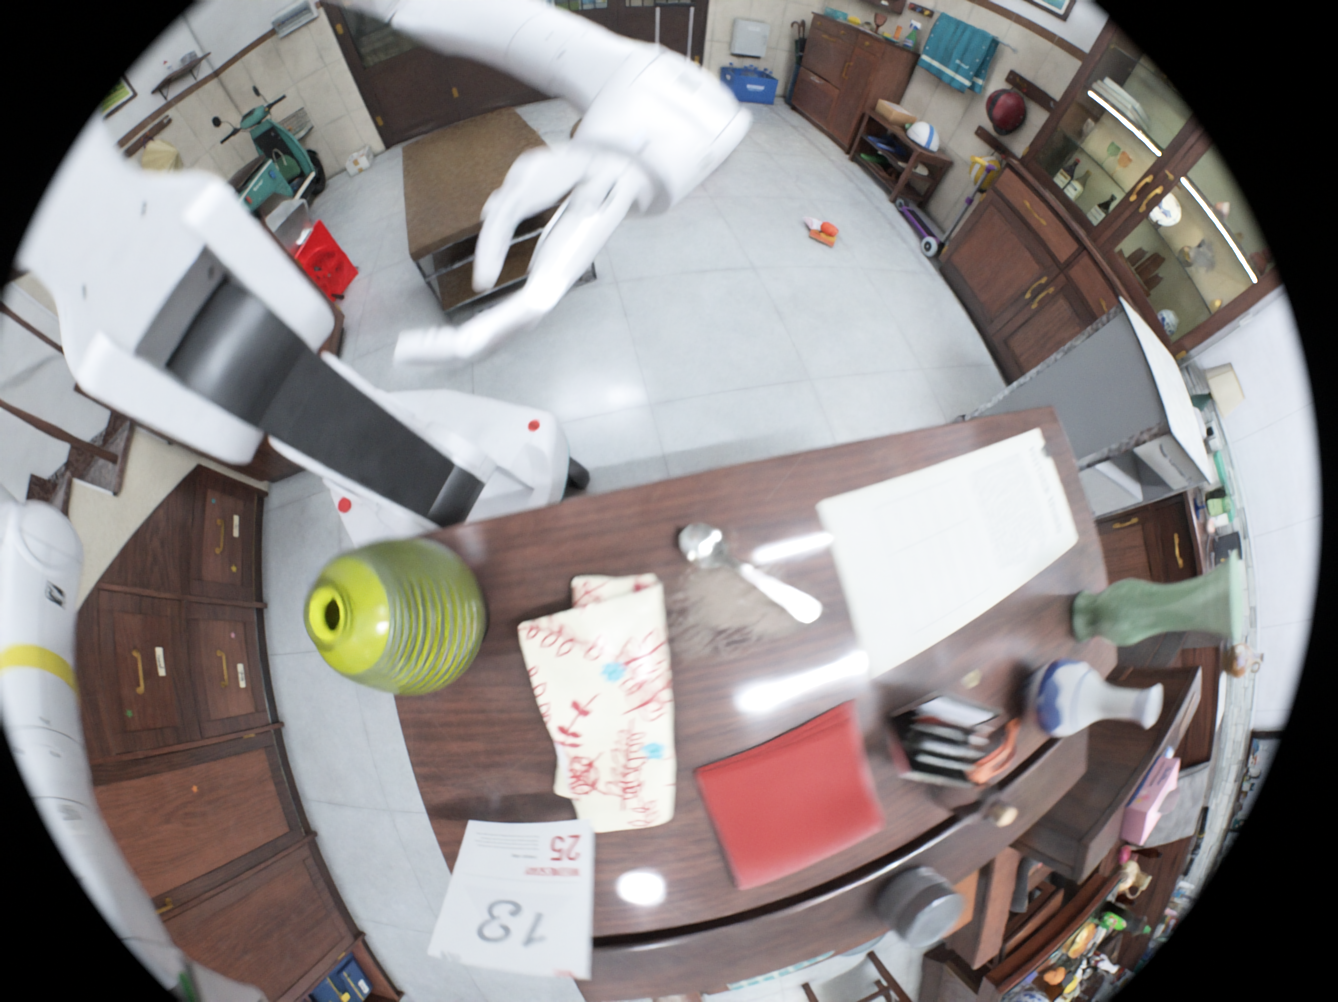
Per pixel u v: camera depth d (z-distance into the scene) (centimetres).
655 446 120.5
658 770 25.8
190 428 18.8
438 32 14.4
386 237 153.3
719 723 28.7
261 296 20.8
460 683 29.2
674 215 150.9
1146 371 36.9
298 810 81.6
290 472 115.4
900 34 88.2
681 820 26.4
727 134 17.3
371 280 144.0
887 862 26.0
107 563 37.5
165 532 61.9
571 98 21.0
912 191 161.4
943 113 108.4
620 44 16.6
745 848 24.2
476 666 29.6
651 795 25.3
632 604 29.0
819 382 127.6
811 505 33.3
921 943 16.6
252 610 96.3
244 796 60.8
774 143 178.9
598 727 26.7
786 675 29.6
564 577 31.6
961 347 136.1
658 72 14.3
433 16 12.8
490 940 13.3
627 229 147.6
